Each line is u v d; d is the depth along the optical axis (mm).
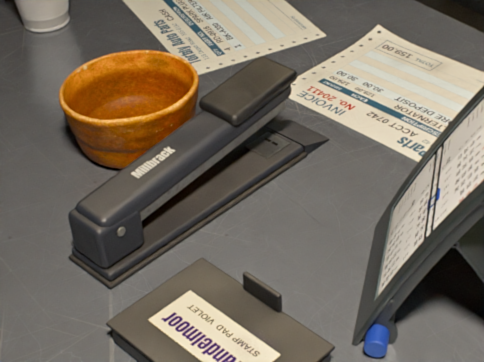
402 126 751
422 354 563
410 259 526
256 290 580
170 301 587
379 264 589
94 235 604
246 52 862
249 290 586
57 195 709
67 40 902
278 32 888
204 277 603
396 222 610
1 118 799
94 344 585
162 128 698
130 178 628
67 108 704
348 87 803
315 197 689
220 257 643
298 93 801
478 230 550
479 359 558
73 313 608
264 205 685
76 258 644
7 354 583
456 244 519
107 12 944
